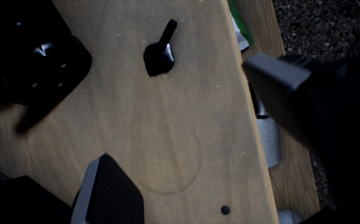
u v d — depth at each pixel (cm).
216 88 27.6
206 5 27.3
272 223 26.7
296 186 75.7
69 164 35.9
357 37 96.2
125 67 31.4
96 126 33.6
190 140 29.2
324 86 5.9
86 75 33.6
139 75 30.8
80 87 34.1
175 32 28.8
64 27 32.4
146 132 31.1
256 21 76.0
